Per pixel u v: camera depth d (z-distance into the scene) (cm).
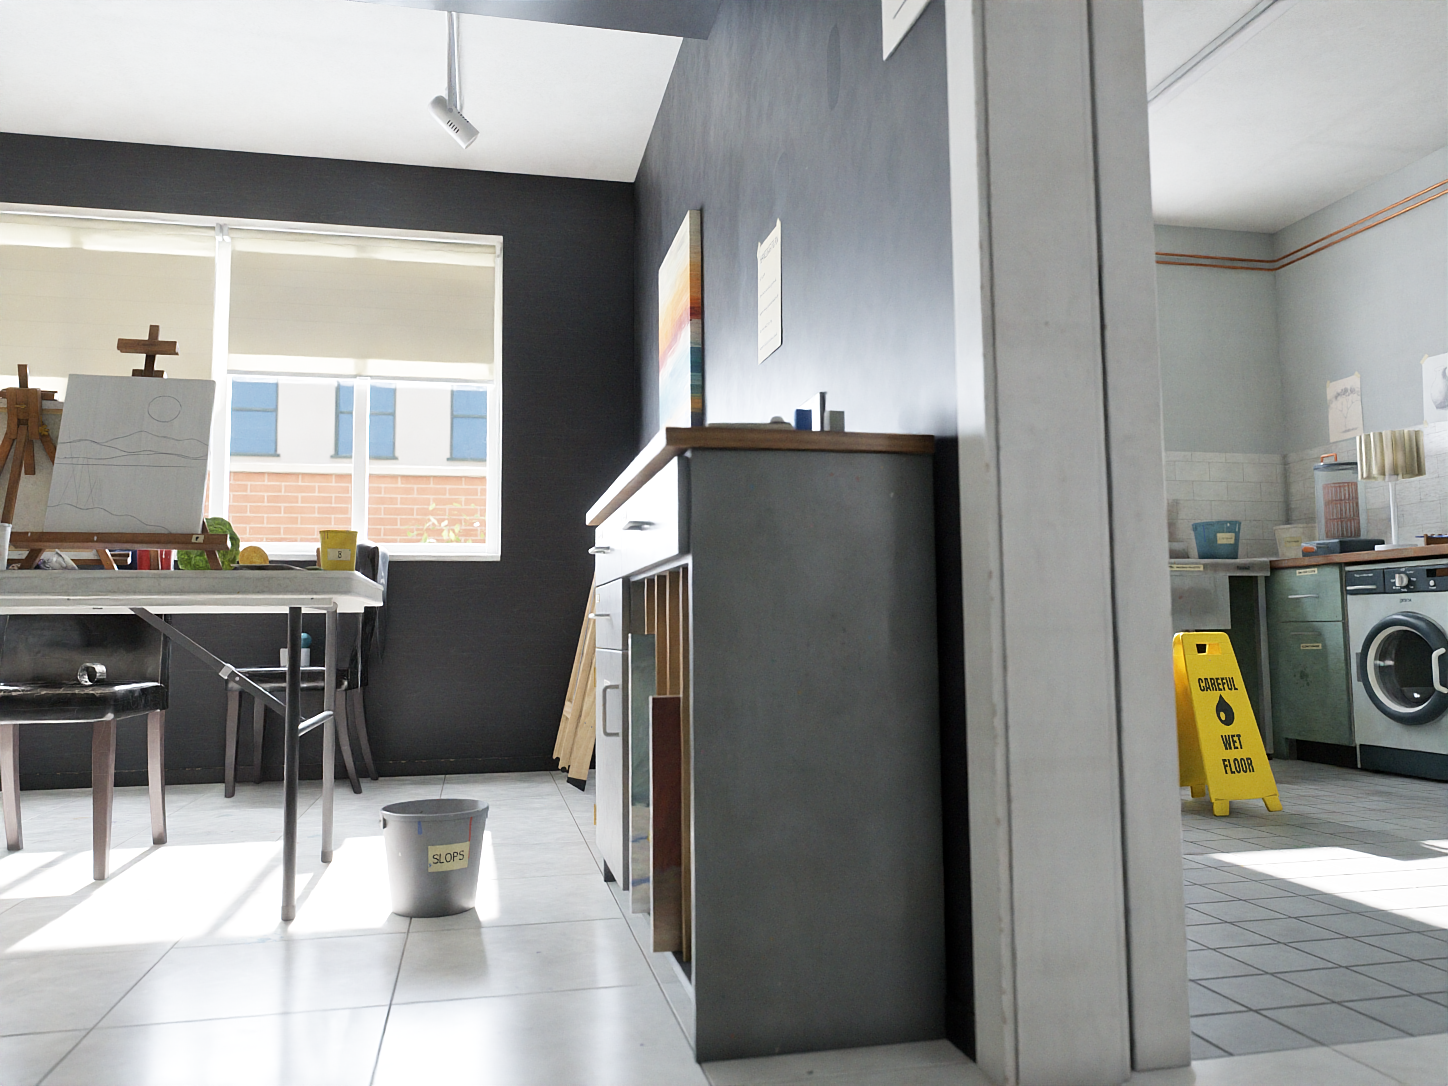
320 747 457.7
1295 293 566.2
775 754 157.9
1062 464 149.1
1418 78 419.2
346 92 421.6
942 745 164.8
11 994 184.4
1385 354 509.5
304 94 422.8
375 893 253.9
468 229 489.9
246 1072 150.4
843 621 161.9
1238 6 369.3
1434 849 291.4
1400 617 423.4
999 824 143.3
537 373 491.1
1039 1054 141.1
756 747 157.4
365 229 483.5
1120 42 160.7
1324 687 464.9
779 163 258.3
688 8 325.2
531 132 456.8
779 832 157.1
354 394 486.7
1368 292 519.6
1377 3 368.3
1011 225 150.6
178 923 229.1
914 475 166.4
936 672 164.4
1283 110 444.1
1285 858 282.0
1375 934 211.9
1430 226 485.9
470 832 235.6
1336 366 538.7
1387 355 508.4
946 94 165.5
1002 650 145.5
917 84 176.6
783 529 161.1
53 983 190.1
